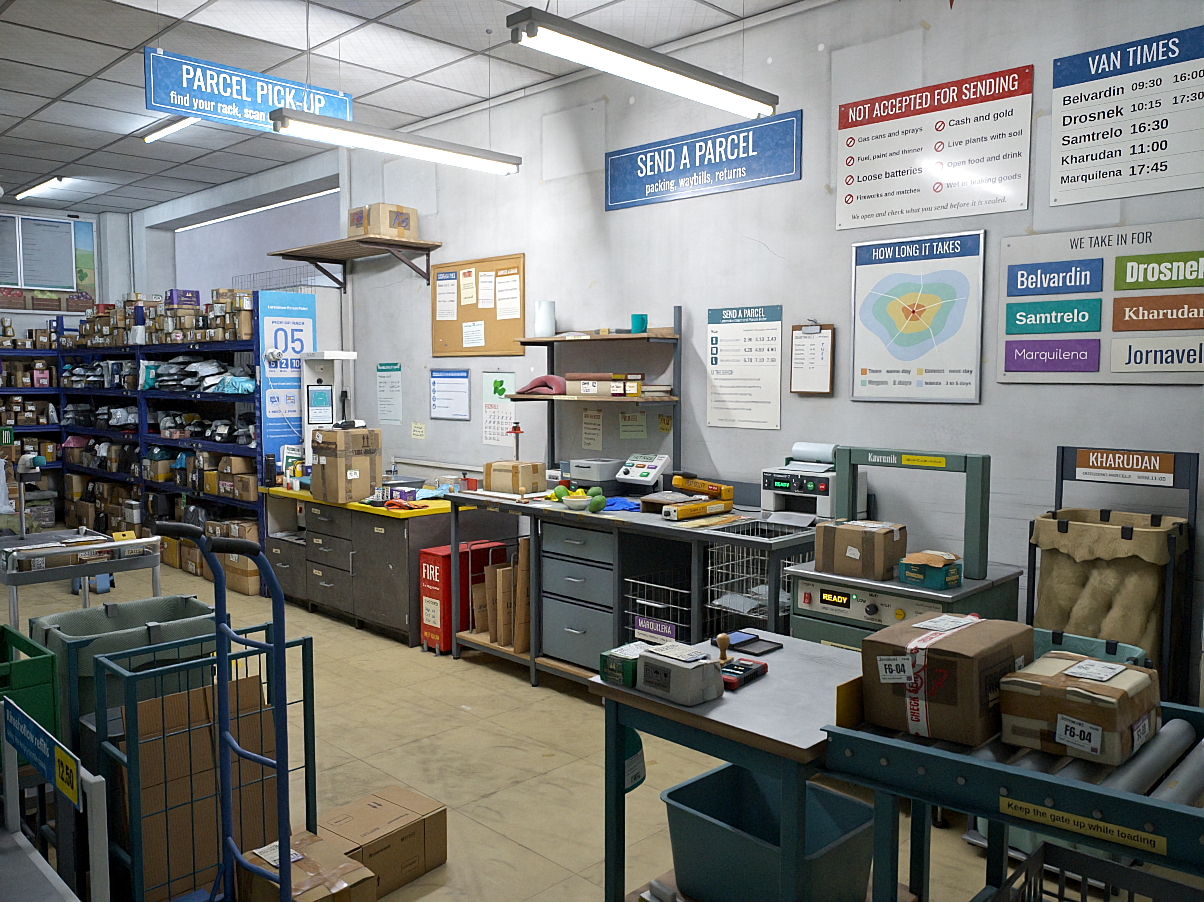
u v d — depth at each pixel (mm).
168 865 2294
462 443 5999
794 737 1777
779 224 4279
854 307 4029
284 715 2060
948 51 3700
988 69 3596
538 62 4952
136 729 2216
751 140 4350
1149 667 2823
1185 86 3146
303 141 6651
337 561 5592
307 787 2546
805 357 4193
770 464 4382
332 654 5020
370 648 5130
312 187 7387
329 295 6847
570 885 2760
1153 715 1665
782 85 4229
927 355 3817
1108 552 3005
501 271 5624
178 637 2736
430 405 6199
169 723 2457
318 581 5762
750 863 2020
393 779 3478
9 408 8844
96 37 4593
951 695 1678
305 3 4164
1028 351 3534
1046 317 3482
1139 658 2799
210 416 7696
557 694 4400
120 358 9026
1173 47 3164
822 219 4125
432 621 5027
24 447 8933
